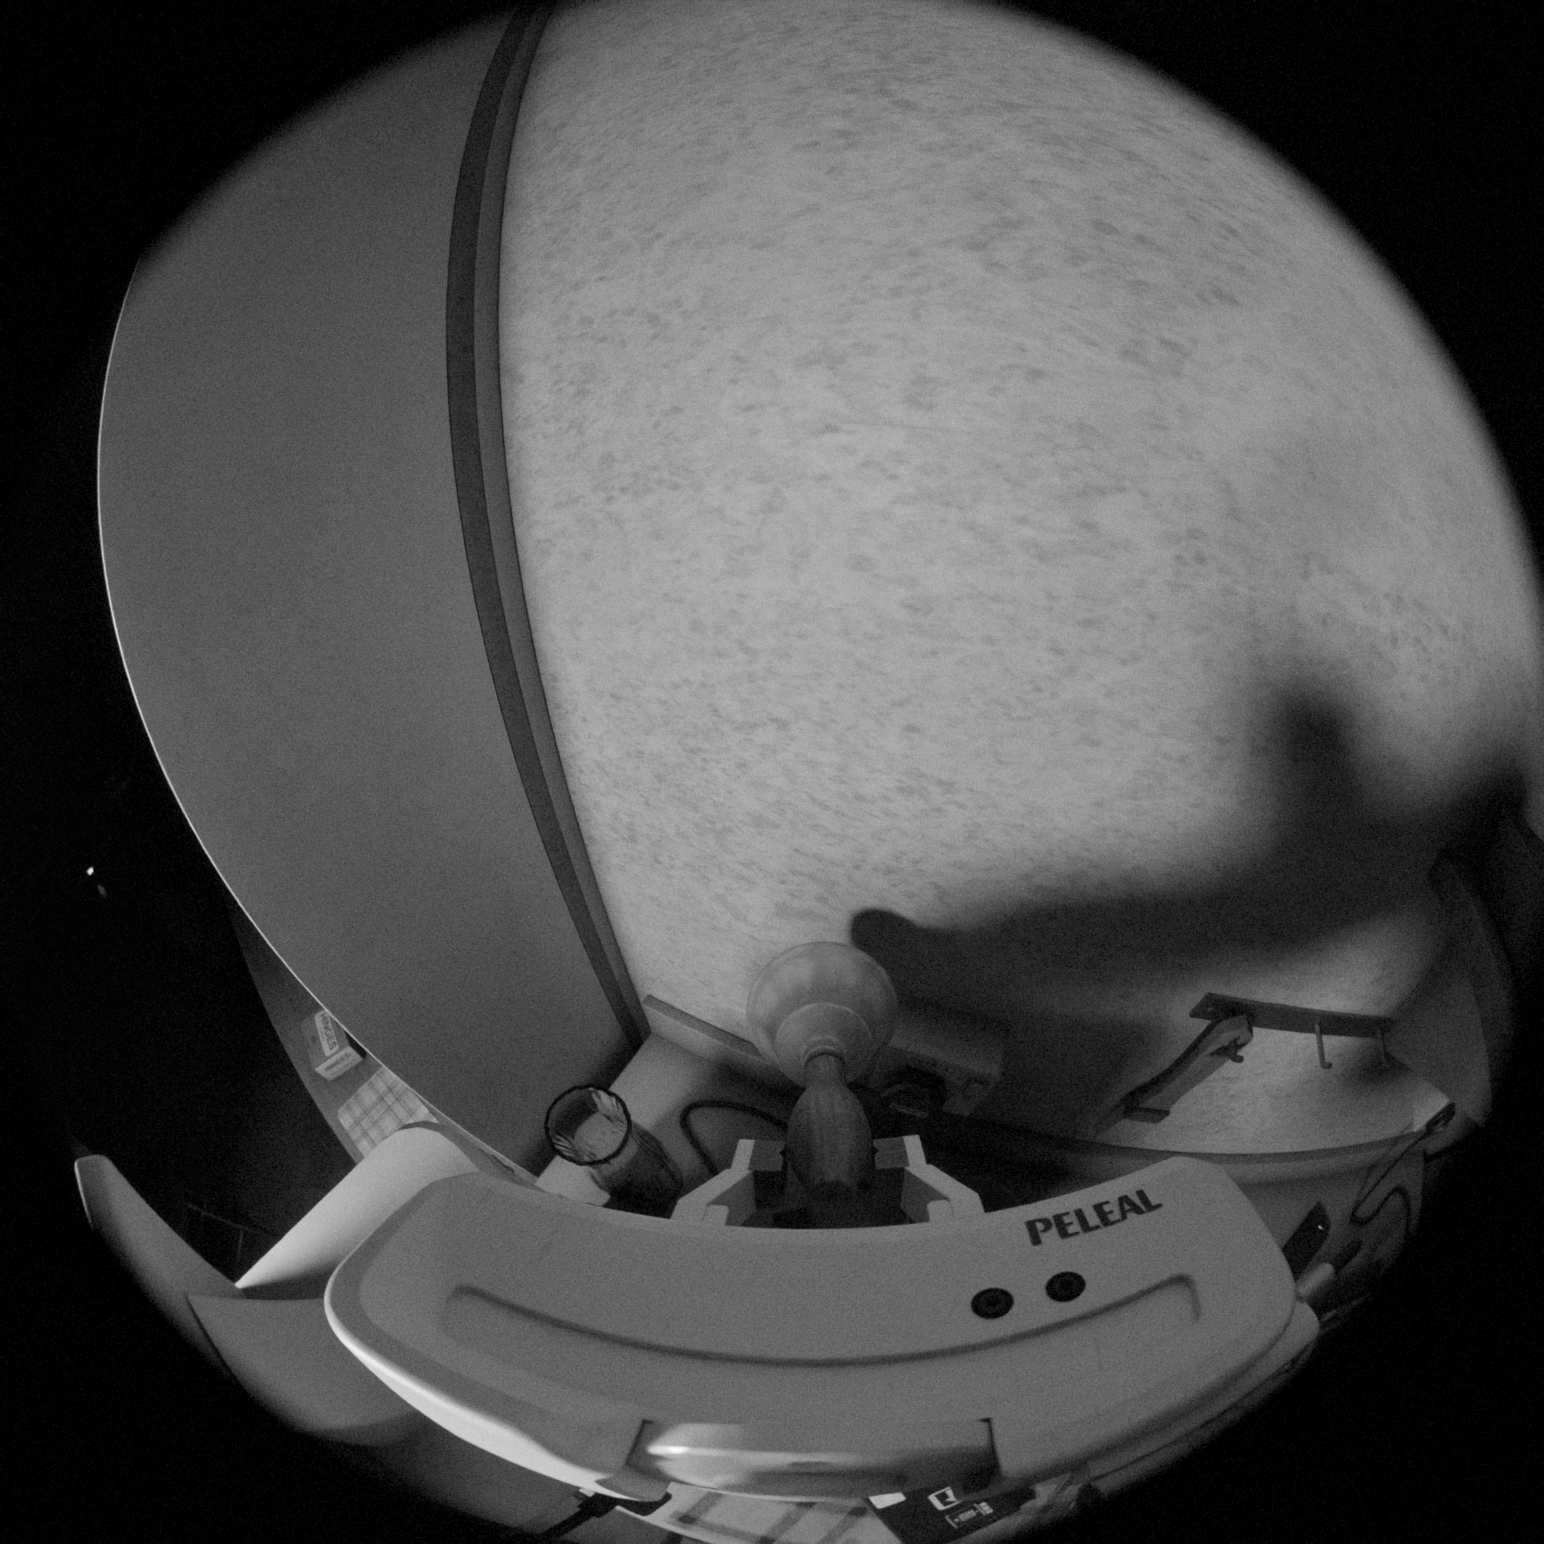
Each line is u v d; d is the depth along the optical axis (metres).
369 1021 0.239
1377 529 0.069
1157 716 0.170
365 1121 0.446
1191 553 0.133
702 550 0.234
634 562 0.255
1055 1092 0.318
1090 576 0.160
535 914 0.382
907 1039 0.301
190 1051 0.894
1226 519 0.117
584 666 0.313
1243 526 0.114
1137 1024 0.248
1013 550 0.170
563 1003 0.432
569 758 0.371
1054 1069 0.305
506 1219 0.074
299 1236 0.079
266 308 0.072
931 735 0.229
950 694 0.215
